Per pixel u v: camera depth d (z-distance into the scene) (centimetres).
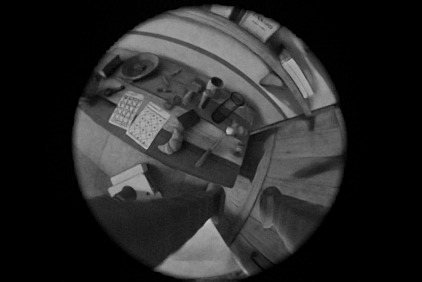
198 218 5.8
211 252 105.5
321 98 25.2
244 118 58.9
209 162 46.8
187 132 44.7
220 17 10.8
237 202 61.4
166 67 44.1
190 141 44.8
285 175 40.7
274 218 6.1
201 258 96.6
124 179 75.2
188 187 113.6
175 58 44.1
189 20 19.5
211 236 112.1
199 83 48.6
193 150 44.7
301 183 29.8
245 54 30.8
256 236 31.8
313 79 21.4
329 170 18.7
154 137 38.8
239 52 31.0
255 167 66.8
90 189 56.6
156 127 39.6
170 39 30.6
